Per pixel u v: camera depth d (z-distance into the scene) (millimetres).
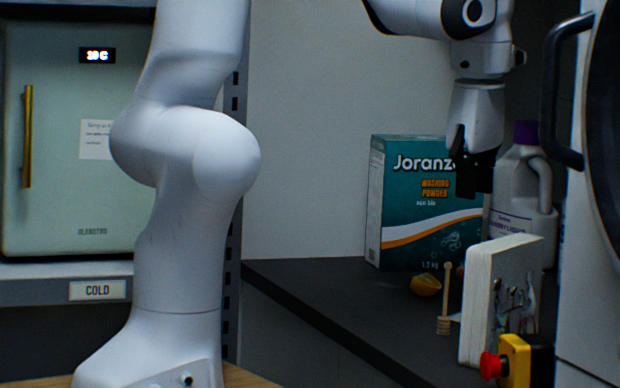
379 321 2450
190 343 1938
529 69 3022
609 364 1734
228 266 2411
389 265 2815
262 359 2789
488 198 3035
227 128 1854
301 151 2881
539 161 2880
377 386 2322
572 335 1806
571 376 1813
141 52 2394
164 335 1929
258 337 2807
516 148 2901
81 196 2397
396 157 2786
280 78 2844
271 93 2842
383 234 2803
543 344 2070
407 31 2295
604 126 1667
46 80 2349
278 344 2712
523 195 2905
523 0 2994
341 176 2918
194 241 1912
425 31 2265
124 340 1946
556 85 1675
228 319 2425
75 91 2368
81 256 2471
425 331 2401
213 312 1958
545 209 2870
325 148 2897
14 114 2340
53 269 2367
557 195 3024
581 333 1787
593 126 1674
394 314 2501
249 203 2861
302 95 2864
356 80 2898
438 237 2830
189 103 1959
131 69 2393
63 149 2375
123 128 1967
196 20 1886
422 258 2829
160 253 1920
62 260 2434
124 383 1899
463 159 2346
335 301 2571
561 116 3006
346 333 2390
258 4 2807
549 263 2889
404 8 2269
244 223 2864
